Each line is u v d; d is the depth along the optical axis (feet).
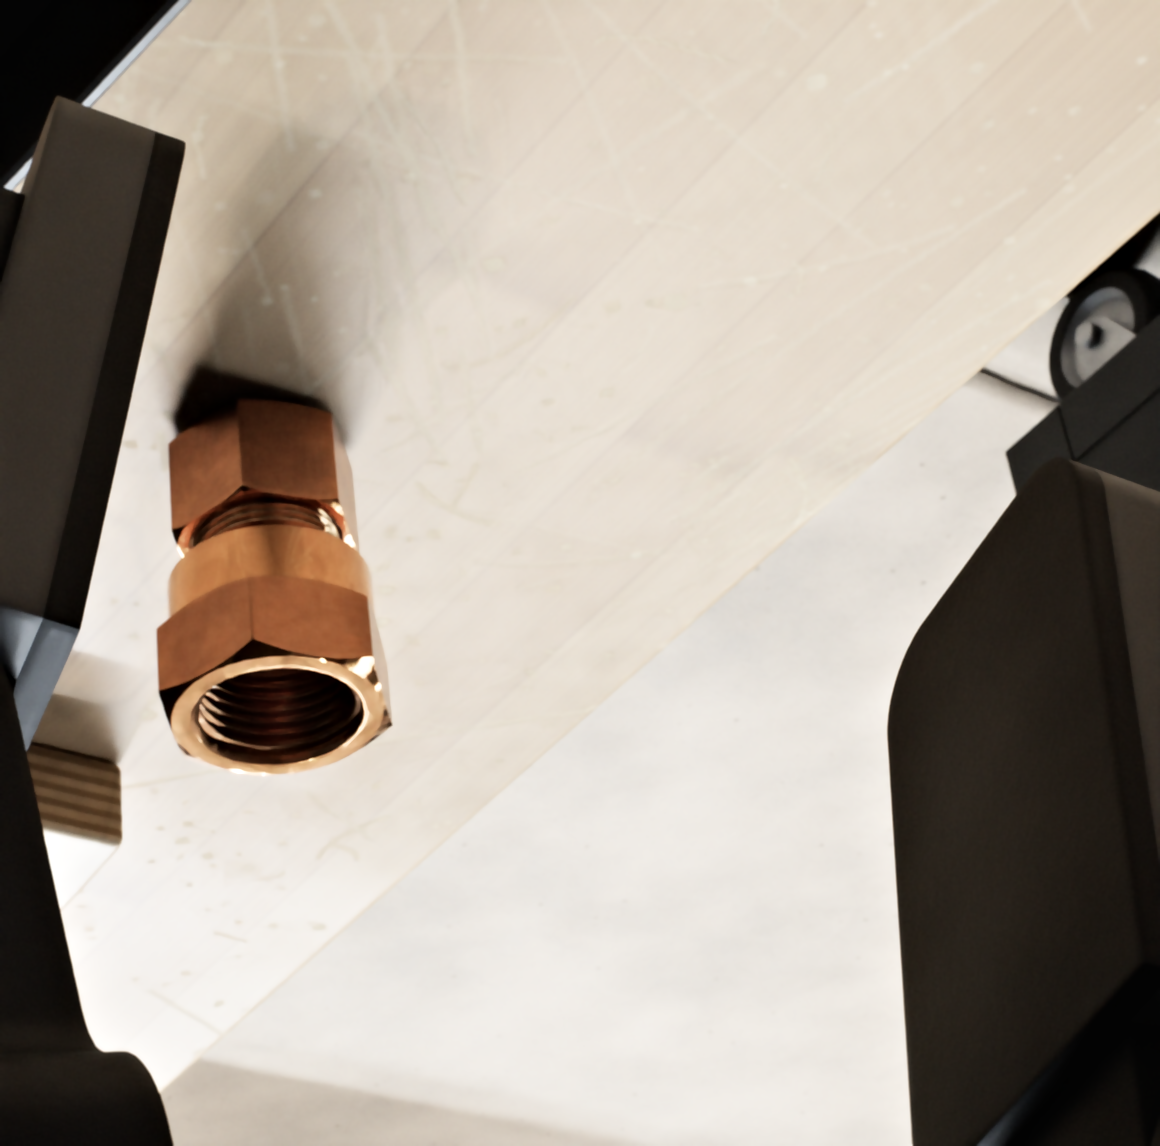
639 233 1.201
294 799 1.518
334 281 1.204
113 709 1.434
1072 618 0.494
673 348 1.262
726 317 1.249
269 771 1.230
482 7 1.092
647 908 7.930
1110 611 0.488
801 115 1.156
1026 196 1.209
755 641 6.959
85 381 0.424
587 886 7.799
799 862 7.823
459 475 1.316
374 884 1.596
